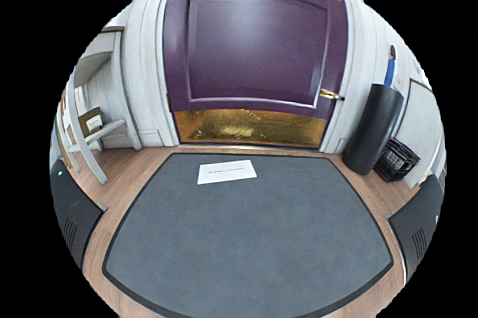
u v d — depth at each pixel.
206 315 0.094
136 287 0.091
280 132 0.553
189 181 0.372
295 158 0.525
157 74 0.345
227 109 0.484
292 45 0.304
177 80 0.387
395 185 0.367
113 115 0.433
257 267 0.184
